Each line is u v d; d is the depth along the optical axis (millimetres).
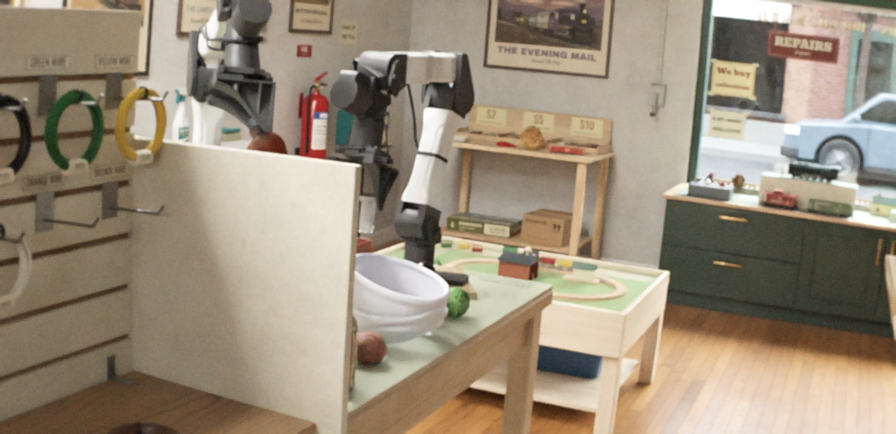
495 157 6409
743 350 4693
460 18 6381
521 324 1940
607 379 3427
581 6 6048
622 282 3920
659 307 3970
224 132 4642
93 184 1292
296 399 1304
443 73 1939
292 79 5292
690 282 5417
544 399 3596
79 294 1292
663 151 5970
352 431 1315
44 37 1162
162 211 1355
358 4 5832
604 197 6098
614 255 6176
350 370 1359
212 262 1331
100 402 1275
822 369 4442
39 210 1197
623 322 3359
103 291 1352
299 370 1296
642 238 6091
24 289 1112
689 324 5114
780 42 5405
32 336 1213
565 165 6230
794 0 4932
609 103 6066
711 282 5369
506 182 6401
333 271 1255
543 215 5867
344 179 1232
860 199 5493
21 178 1162
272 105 1558
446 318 1794
